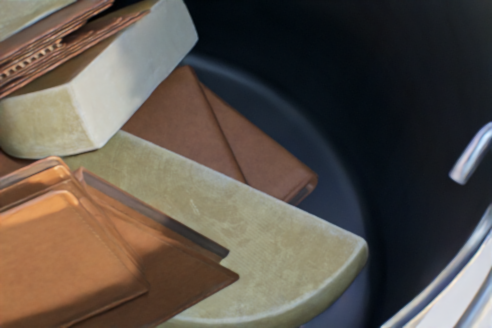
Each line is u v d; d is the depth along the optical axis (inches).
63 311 19.74
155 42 24.72
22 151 22.62
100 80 22.43
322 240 23.17
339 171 27.63
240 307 22.63
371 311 26.06
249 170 25.75
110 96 22.60
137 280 19.80
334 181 27.56
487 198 19.29
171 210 23.44
